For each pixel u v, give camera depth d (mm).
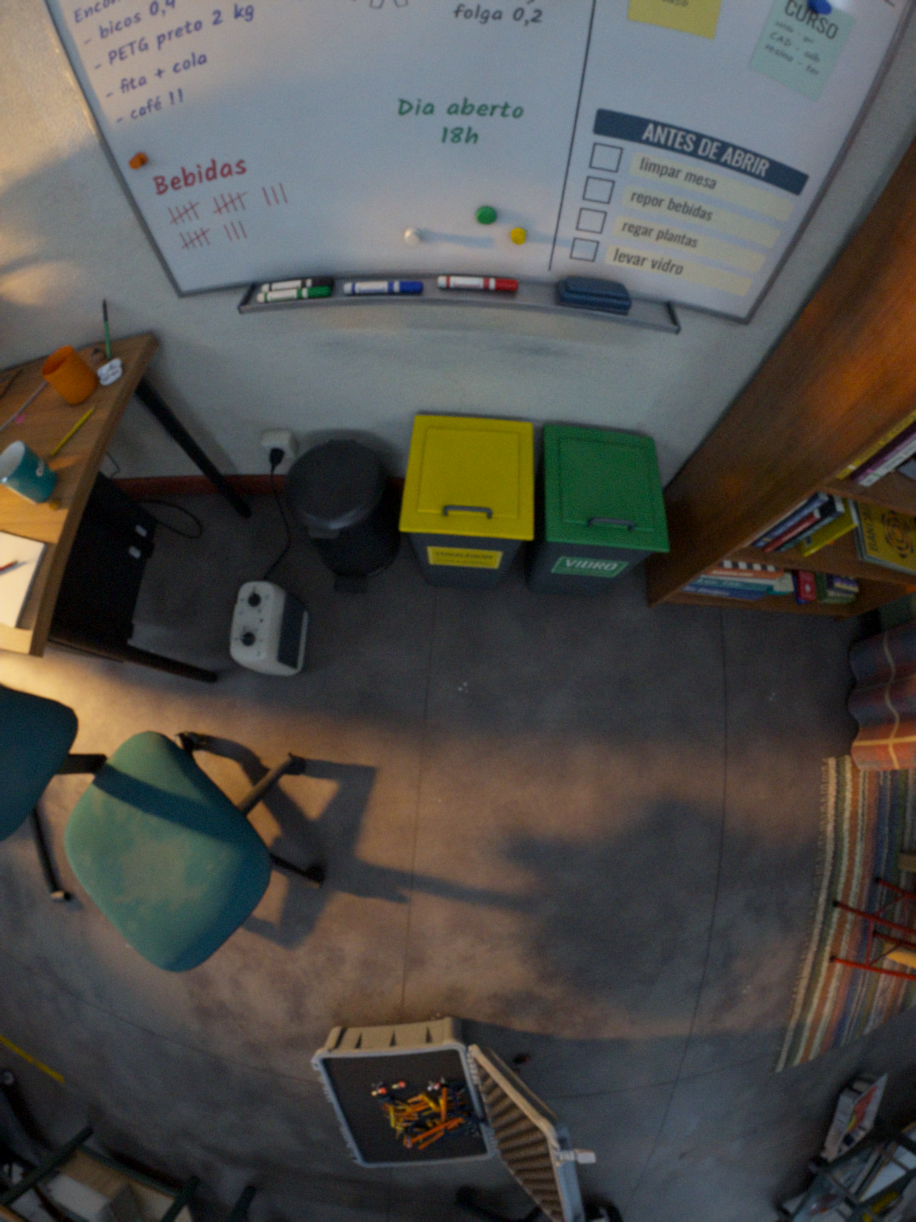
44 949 943
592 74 293
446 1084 770
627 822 1125
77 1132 626
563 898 1066
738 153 342
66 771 741
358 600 1323
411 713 1226
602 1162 721
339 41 265
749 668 1246
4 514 605
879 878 973
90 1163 479
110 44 183
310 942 1029
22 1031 790
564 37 251
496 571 1151
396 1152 676
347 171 457
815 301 513
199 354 831
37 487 577
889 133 207
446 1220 626
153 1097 781
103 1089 757
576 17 221
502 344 803
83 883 697
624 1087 843
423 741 1203
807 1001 872
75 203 422
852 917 959
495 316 737
